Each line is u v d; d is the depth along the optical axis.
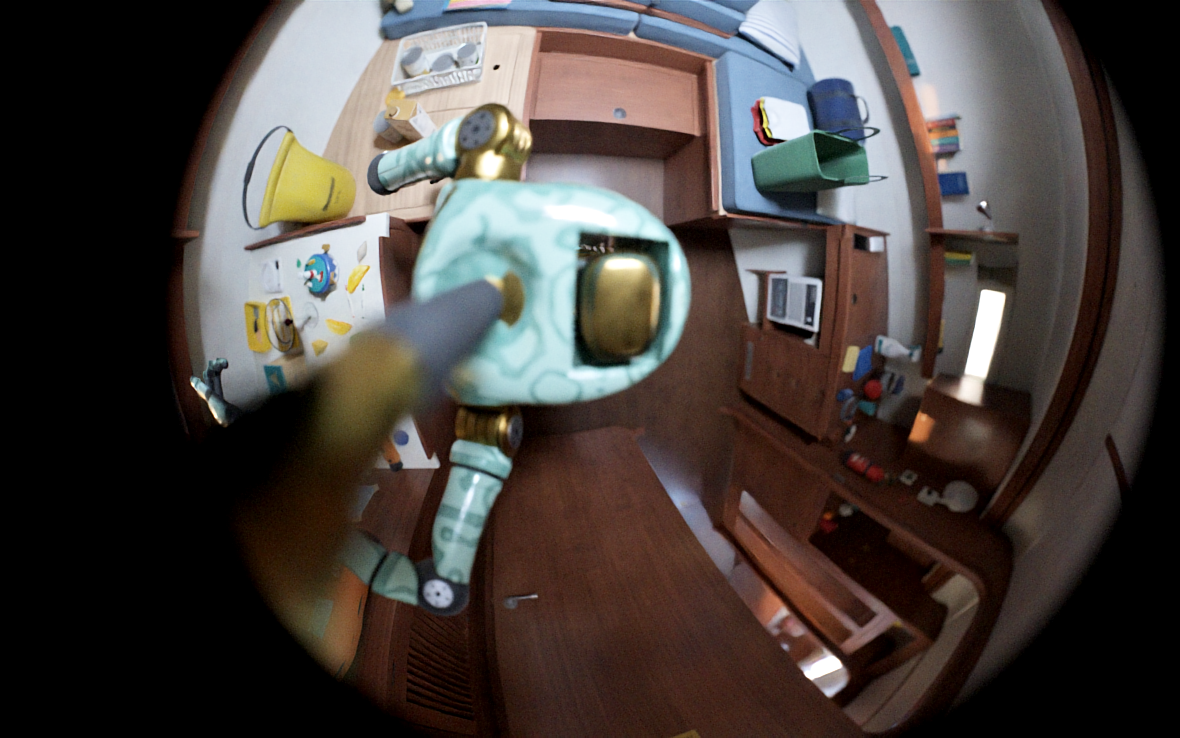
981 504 0.615
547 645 0.382
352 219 0.414
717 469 2.073
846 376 1.249
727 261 1.764
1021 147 0.468
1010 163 0.547
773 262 1.699
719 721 0.177
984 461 0.671
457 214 0.219
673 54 0.886
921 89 0.716
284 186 0.246
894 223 1.172
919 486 0.905
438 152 0.234
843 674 0.827
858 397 1.363
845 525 1.366
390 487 0.471
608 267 0.262
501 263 0.256
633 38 0.784
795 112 0.902
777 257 1.677
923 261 1.103
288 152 0.222
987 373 0.890
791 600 1.329
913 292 1.202
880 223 1.234
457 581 0.160
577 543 0.794
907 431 1.359
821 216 1.152
